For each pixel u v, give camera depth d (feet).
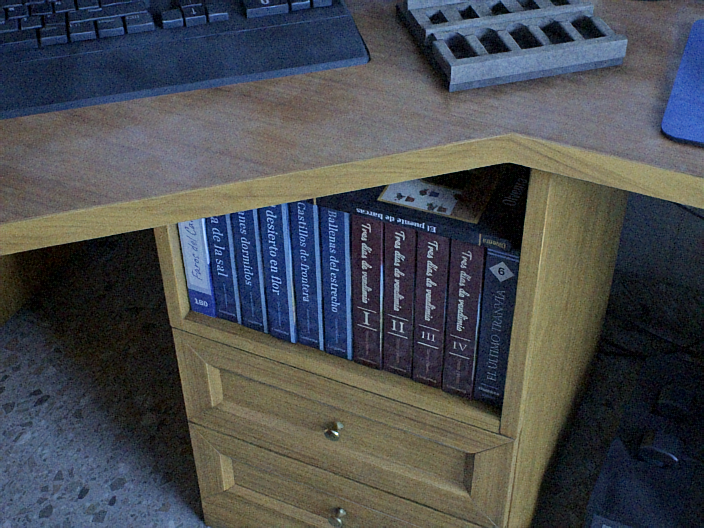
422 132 2.592
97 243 6.002
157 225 2.467
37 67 2.768
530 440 3.690
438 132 2.591
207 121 2.640
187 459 4.832
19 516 4.607
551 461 4.509
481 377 3.342
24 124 2.639
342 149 2.541
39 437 4.939
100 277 5.782
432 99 2.704
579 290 3.839
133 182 2.451
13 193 2.424
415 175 2.591
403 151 2.534
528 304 2.999
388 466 3.755
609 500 4.057
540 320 3.167
